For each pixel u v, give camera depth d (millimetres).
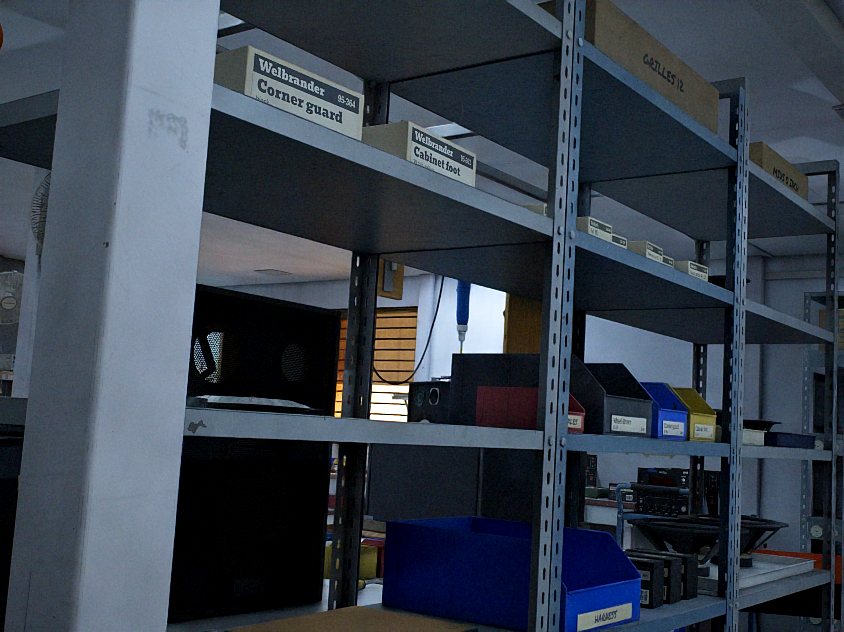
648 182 2631
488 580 1821
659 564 2131
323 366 2087
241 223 6010
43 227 4477
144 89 880
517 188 3415
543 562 1628
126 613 854
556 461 1668
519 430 1583
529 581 1772
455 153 1631
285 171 1350
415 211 1551
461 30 1707
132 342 865
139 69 876
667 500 4831
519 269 2036
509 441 1558
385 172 1326
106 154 865
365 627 1593
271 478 1961
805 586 2757
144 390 874
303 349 2040
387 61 1872
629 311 2591
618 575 1991
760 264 6045
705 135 2236
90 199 871
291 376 2169
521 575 1783
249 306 1964
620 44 1942
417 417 6683
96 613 830
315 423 1209
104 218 856
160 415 887
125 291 860
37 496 862
